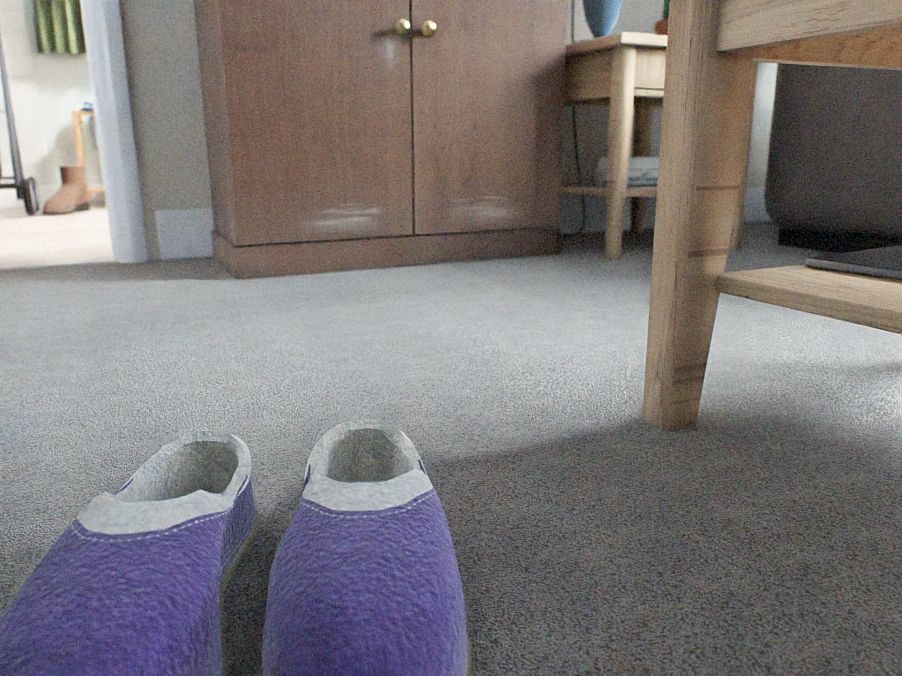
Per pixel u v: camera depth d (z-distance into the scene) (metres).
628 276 1.495
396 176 1.565
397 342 1.002
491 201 1.677
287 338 1.027
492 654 0.387
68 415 0.736
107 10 1.574
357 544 0.362
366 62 1.482
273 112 1.427
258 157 1.435
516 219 1.716
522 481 0.585
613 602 0.430
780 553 0.480
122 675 0.295
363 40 1.469
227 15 1.353
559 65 1.671
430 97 1.557
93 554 0.353
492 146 1.646
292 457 0.633
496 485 0.579
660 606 0.426
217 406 0.759
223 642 0.383
